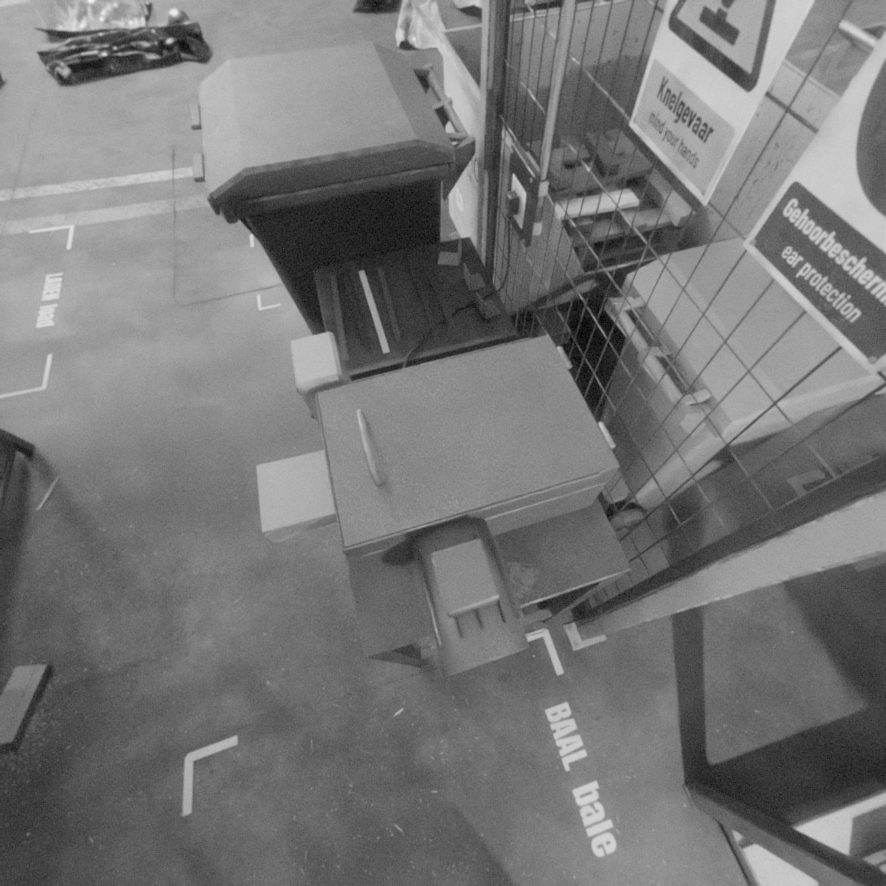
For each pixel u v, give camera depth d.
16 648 1.510
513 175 0.943
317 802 1.293
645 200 1.886
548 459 0.694
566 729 1.370
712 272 1.027
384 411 0.742
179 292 2.344
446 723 1.382
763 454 1.832
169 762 1.347
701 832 1.257
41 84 3.403
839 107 0.372
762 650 1.476
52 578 1.619
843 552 0.451
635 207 1.952
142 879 1.229
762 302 0.977
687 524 1.689
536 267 1.339
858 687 1.426
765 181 1.577
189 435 1.909
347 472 0.687
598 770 1.322
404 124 1.097
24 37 3.777
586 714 1.390
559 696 1.415
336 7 4.124
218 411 1.969
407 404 0.748
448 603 0.579
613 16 1.733
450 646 0.603
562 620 1.526
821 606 1.542
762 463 1.812
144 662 1.479
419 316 1.140
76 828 1.283
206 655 1.485
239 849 1.250
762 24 0.415
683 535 1.668
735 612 1.533
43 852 1.262
